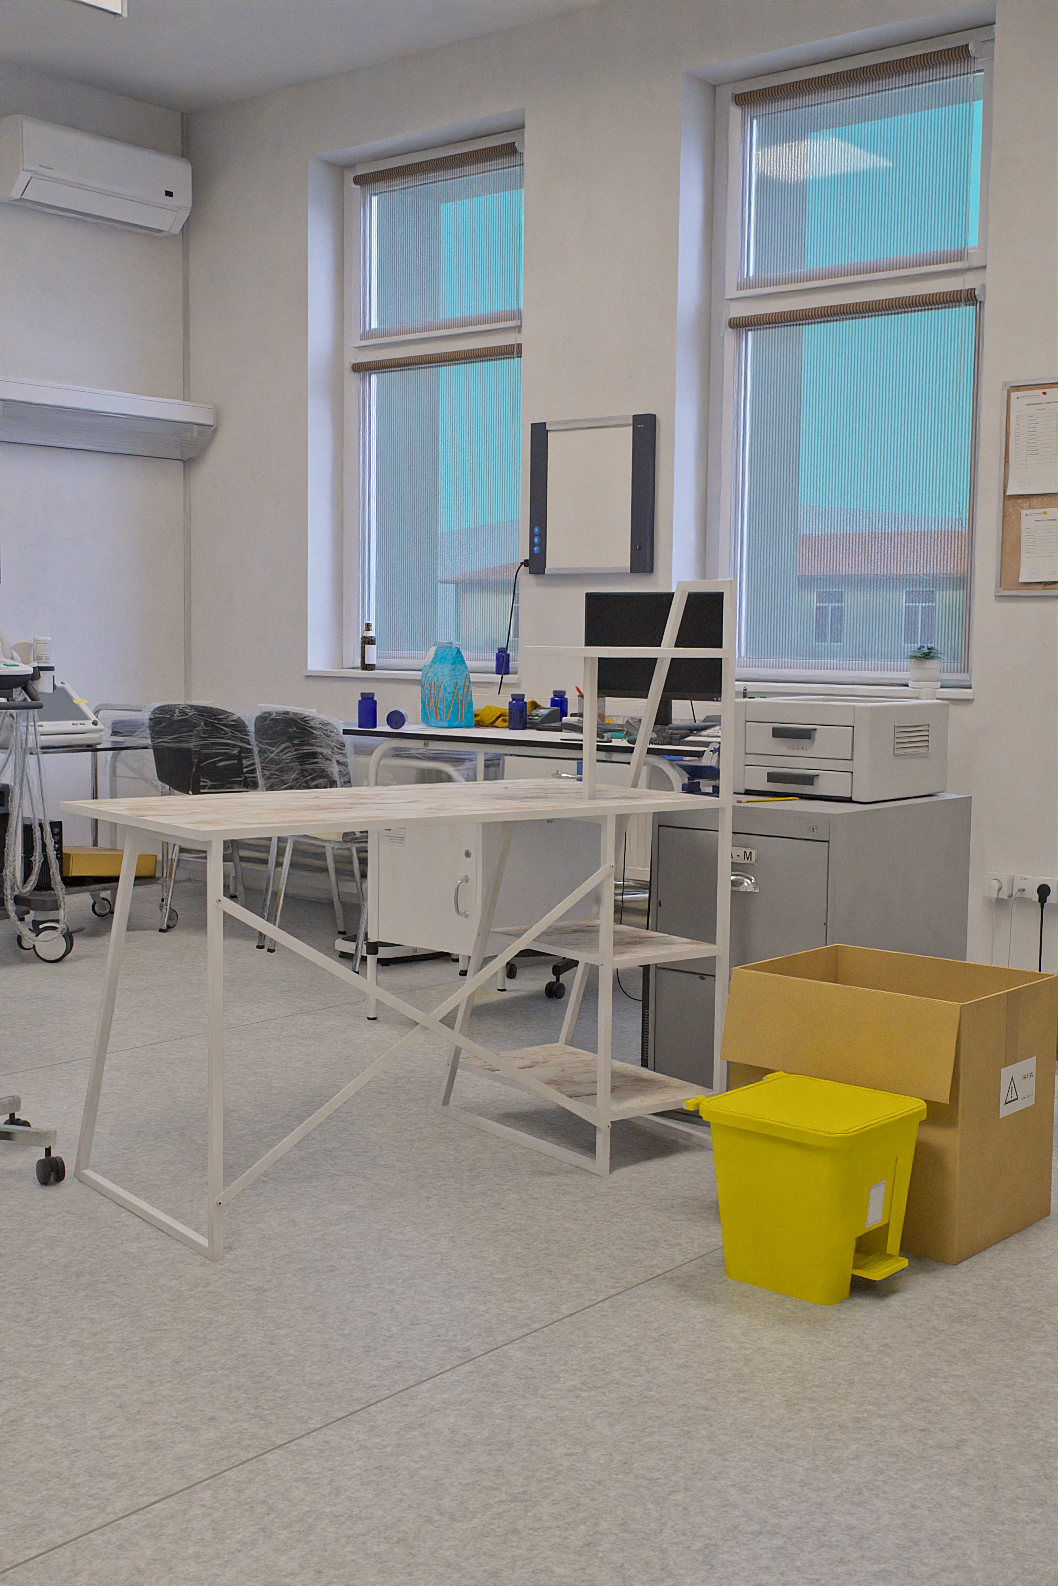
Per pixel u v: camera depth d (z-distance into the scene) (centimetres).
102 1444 243.3
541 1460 240.0
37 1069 448.1
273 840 624.0
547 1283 305.0
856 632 584.7
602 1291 301.6
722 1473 237.0
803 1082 322.8
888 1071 319.2
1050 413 521.5
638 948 376.1
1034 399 524.4
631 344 615.8
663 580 612.9
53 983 556.3
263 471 736.3
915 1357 275.9
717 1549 217.4
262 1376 265.8
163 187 722.4
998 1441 247.6
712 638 495.7
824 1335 284.0
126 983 557.5
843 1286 298.3
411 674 687.7
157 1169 366.6
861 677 585.8
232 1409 254.5
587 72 621.0
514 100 642.0
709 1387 263.9
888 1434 249.2
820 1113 302.0
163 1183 357.4
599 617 520.1
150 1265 311.5
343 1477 234.6
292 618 730.4
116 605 742.1
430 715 516.8
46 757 720.9
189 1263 312.6
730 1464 239.6
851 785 400.7
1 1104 377.9
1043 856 532.0
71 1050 468.6
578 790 392.6
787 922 386.6
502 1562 213.7
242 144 732.8
